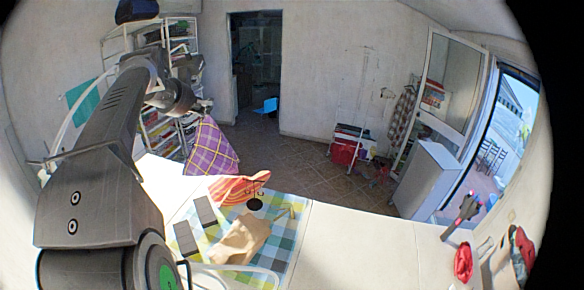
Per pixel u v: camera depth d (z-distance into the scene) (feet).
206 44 8.642
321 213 2.001
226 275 1.435
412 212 4.651
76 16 2.206
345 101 7.694
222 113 10.965
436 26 3.870
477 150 3.477
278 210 2.052
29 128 2.054
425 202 4.228
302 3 5.998
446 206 5.455
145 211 0.254
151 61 0.598
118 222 0.187
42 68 1.937
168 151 6.385
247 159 8.542
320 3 5.734
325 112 8.725
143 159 2.822
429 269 1.188
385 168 7.024
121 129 0.327
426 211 4.526
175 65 1.173
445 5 2.080
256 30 16.933
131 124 0.391
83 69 3.429
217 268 0.411
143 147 5.129
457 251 1.185
